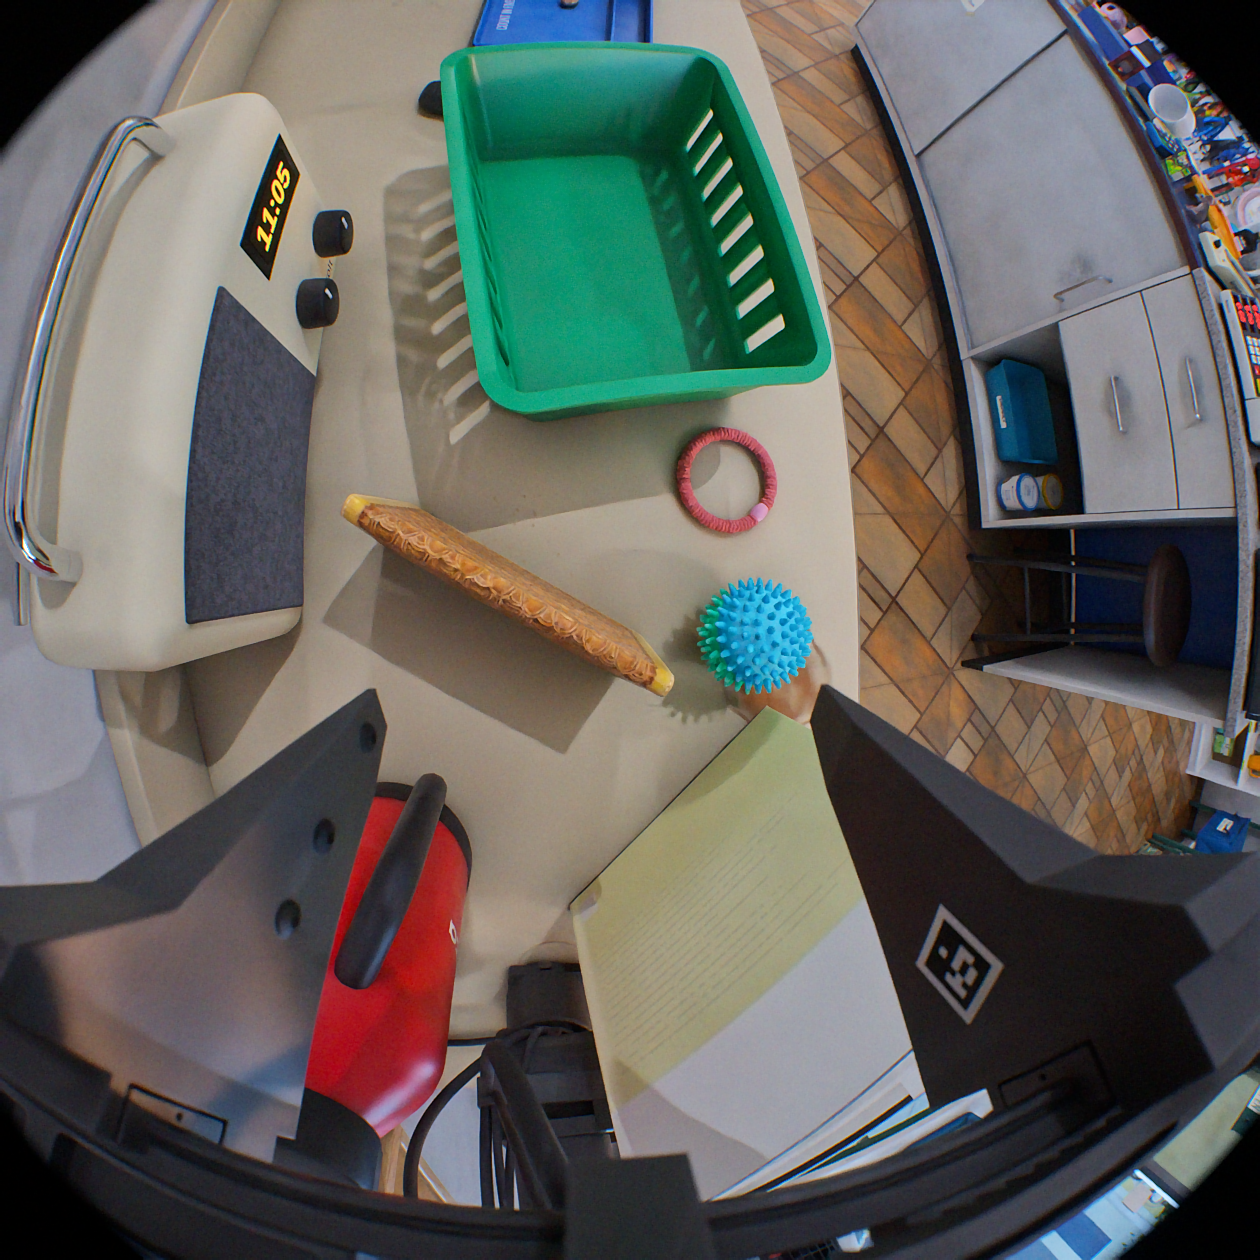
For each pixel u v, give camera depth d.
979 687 1.516
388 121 0.236
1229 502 0.576
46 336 0.077
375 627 0.284
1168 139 0.396
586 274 0.282
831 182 1.217
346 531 0.274
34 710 0.144
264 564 0.199
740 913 0.211
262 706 0.272
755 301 0.309
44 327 0.075
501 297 0.269
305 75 0.209
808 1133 0.107
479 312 0.199
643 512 0.310
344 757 0.077
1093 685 1.022
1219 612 0.904
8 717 0.126
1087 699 1.698
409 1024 0.138
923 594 1.418
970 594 1.464
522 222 0.268
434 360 0.273
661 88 0.225
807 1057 0.132
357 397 0.266
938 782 0.067
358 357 0.262
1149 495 0.773
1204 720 0.672
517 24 0.236
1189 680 0.889
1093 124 0.532
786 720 0.307
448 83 0.173
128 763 0.194
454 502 0.286
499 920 0.320
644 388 0.218
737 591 0.286
